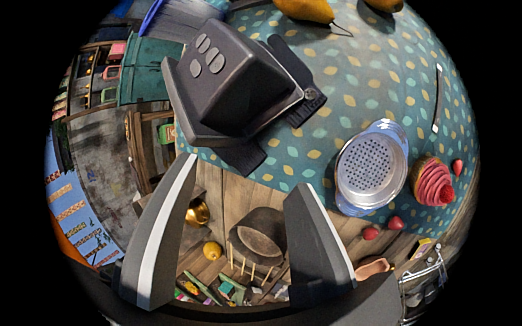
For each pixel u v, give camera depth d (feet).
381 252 0.493
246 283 1.040
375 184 0.445
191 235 1.055
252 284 1.360
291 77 0.422
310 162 0.568
